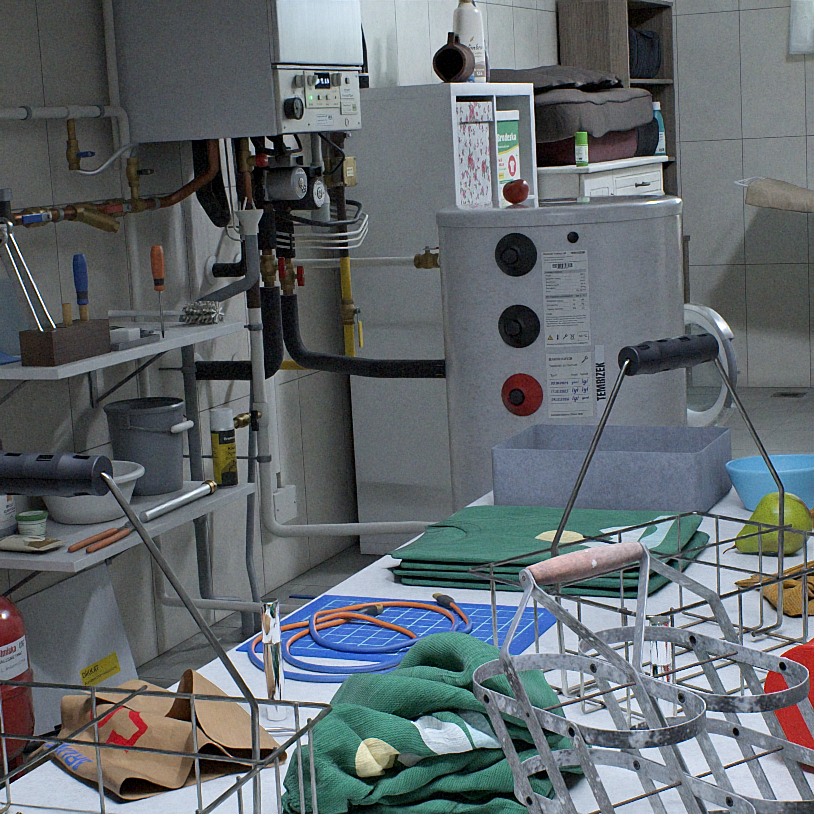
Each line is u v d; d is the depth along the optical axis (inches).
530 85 230.47
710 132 329.91
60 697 159.93
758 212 328.89
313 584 206.19
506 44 275.73
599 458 93.44
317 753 52.94
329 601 79.38
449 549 83.02
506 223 156.60
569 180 232.82
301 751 53.26
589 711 62.75
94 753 60.95
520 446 100.24
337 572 211.21
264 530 202.19
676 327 162.73
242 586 197.43
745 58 325.06
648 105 264.16
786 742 50.61
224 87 166.17
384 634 73.71
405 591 80.73
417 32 242.38
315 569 213.26
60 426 164.06
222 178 182.32
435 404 211.90
